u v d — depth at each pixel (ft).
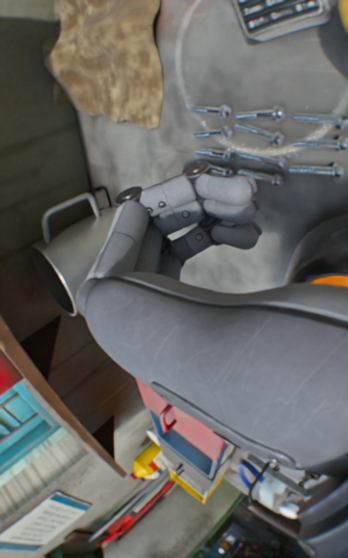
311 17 0.346
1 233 1.117
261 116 0.581
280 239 0.764
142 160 0.986
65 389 1.822
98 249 1.099
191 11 0.531
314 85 0.473
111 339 0.243
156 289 0.229
